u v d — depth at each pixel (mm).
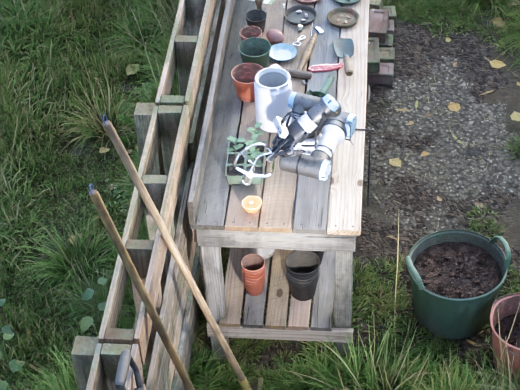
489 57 6067
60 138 5691
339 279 4305
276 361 4688
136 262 3865
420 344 4721
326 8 5055
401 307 4850
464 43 6161
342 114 4230
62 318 4861
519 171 5434
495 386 4527
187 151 4484
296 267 4568
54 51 6213
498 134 5625
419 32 6245
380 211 5279
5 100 5912
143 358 3618
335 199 4197
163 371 3992
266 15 4895
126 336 3554
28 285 5027
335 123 4199
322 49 4842
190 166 4514
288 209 4170
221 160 4377
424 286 4625
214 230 4154
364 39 4885
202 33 4654
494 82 5916
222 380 4574
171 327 4130
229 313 4539
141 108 4394
